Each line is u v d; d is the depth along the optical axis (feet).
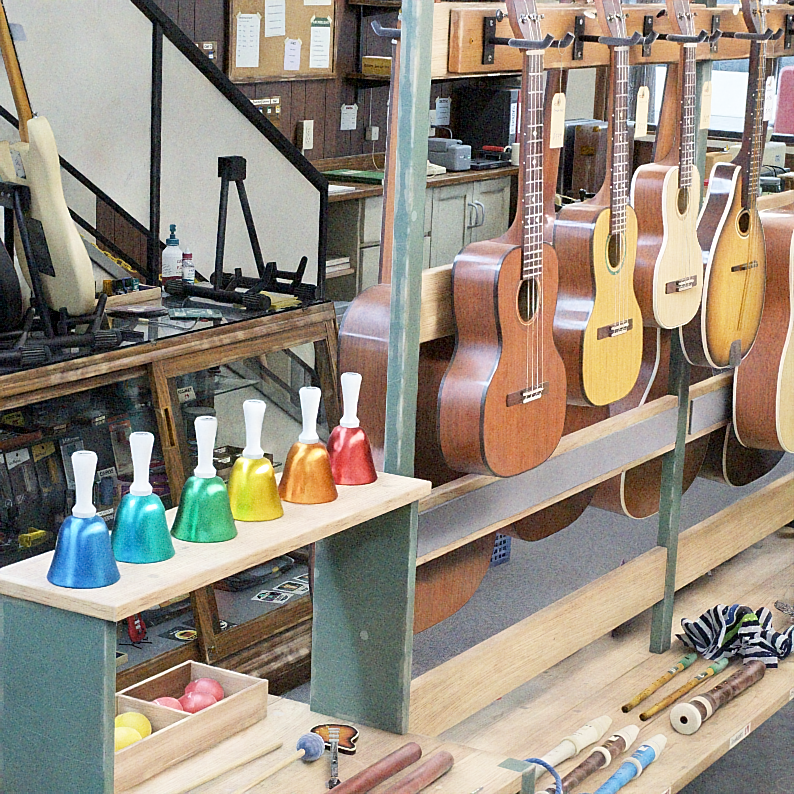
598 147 29.319
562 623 10.120
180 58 18.422
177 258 17.358
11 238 14.802
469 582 9.702
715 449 12.755
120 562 6.965
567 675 10.932
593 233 9.040
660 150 11.631
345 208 26.482
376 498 7.922
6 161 14.859
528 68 8.321
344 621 8.469
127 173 18.002
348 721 8.545
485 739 9.987
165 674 8.557
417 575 9.223
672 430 10.947
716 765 13.170
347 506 7.790
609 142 9.115
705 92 9.778
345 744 8.217
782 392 11.334
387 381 8.419
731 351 10.695
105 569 6.701
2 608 6.785
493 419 8.410
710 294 10.376
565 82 10.305
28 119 14.476
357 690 8.492
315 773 7.990
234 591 16.967
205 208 19.081
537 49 8.378
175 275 17.381
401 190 8.235
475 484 9.090
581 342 9.062
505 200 29.713
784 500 12.762
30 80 16.733
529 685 10.758
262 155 19.761
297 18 26.548
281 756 8.145
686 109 9.743
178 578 6.815
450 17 8.301
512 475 8.607
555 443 8.921
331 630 8.511
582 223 9.074
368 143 28.584
